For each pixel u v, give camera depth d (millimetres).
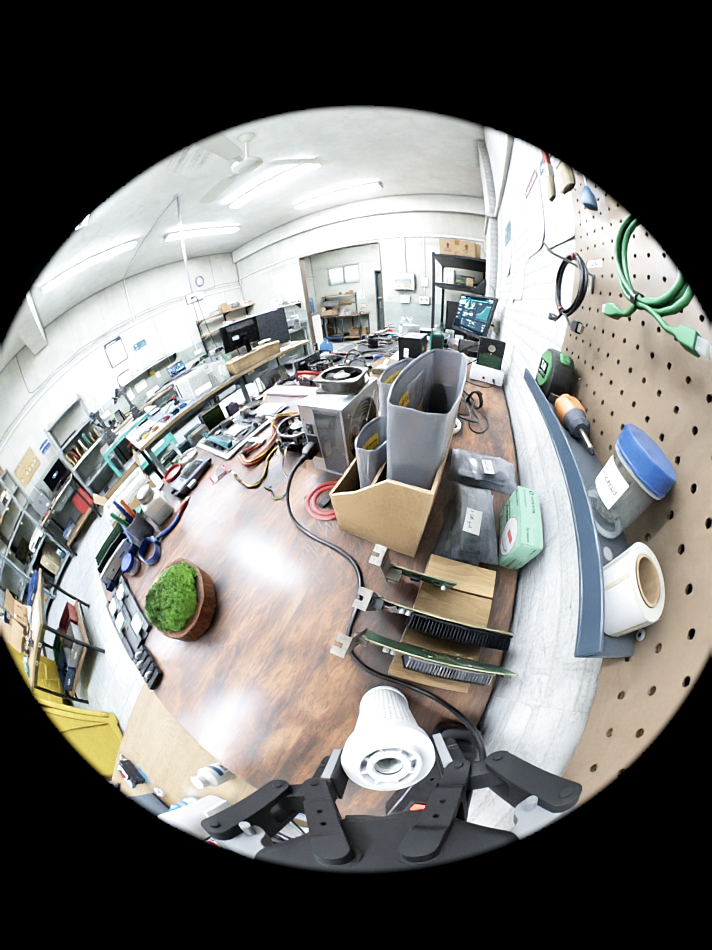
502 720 120
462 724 142
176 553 330
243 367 1653
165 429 1176
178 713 133
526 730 78
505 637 155
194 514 393
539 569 230
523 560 248
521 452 436
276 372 2409
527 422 419
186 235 803
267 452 492
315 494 402
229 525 370
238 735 135
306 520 368
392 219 1397
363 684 200
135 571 290
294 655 227
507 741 86
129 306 1218
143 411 1729
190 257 1524
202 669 197
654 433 54
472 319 955
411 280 2085
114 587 258
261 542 344
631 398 77
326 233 1780
